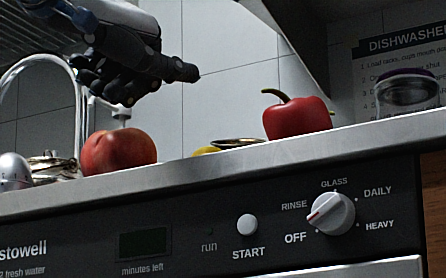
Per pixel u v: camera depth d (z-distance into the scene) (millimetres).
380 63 1693
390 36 1698
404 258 973
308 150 1039
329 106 1722
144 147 1227
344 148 1019
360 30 1731
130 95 1198
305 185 1048
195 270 1086
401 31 1690
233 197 1087
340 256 1007
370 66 1701
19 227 1226
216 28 1884
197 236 1096
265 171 1064
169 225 1117
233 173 1076
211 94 1850
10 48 2140
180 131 1862
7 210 1221
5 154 1311
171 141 1866
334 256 1010
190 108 1865
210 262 1079
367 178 1015
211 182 1099
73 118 1999
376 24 1719
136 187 1134
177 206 1120
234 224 1077
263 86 1799
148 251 1121
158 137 1883
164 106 1896
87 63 1219
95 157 1229
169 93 1898
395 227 986
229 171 1079
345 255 1004
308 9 1706
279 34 1805
